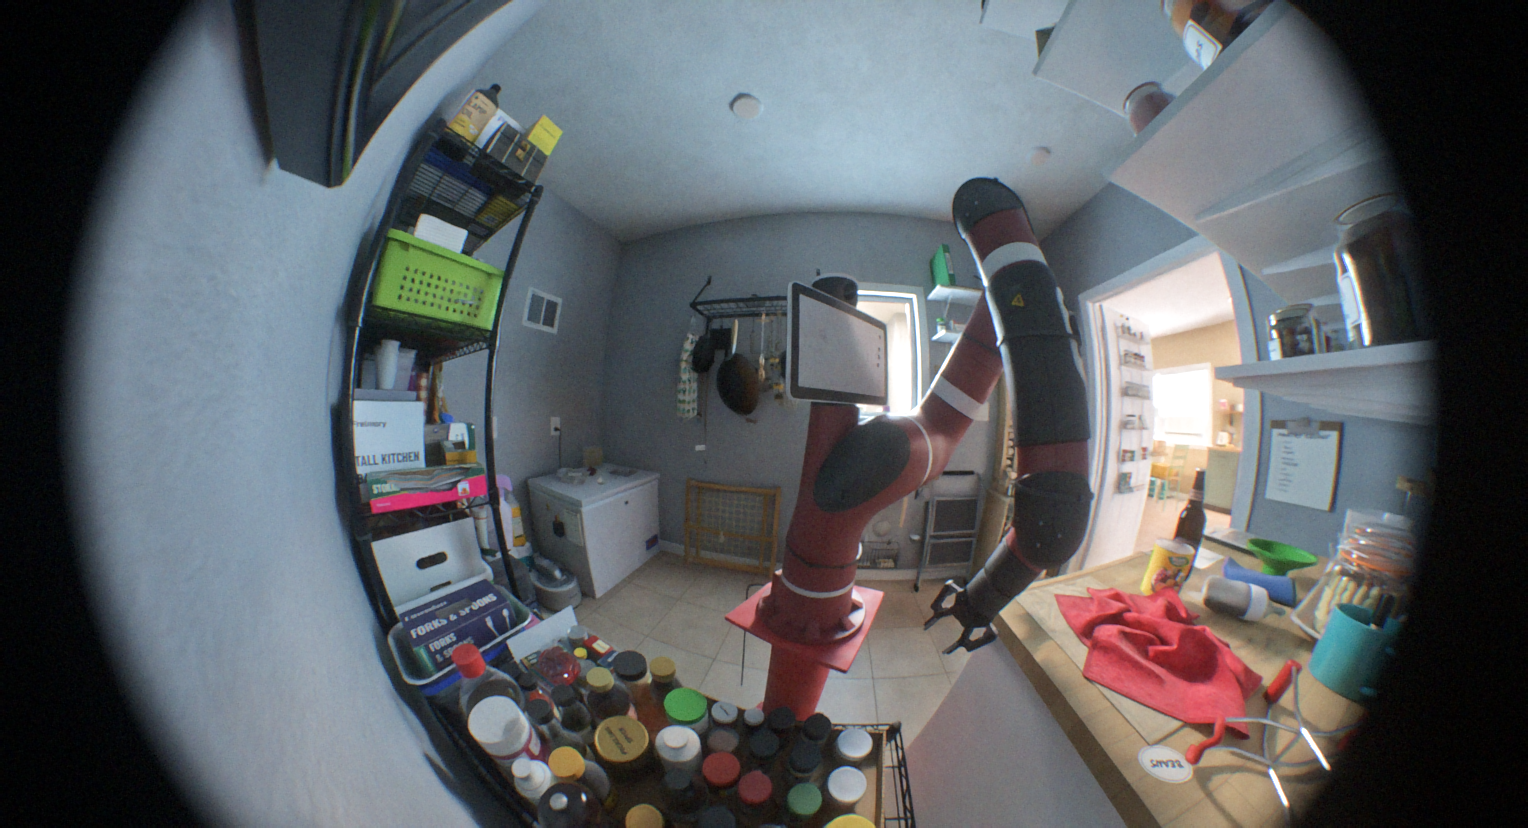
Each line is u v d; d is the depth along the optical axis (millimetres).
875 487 318
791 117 915
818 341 373
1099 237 627
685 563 1830
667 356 2033
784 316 1817
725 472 1902
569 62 433
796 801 104
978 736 137
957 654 749
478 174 340
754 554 1839
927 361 1558
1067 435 132
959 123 659
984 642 216
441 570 327
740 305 1896
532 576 1062
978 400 362
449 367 896
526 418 1455
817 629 351
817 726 222
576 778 84
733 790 140
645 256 2127
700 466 1950
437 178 276
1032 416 166
